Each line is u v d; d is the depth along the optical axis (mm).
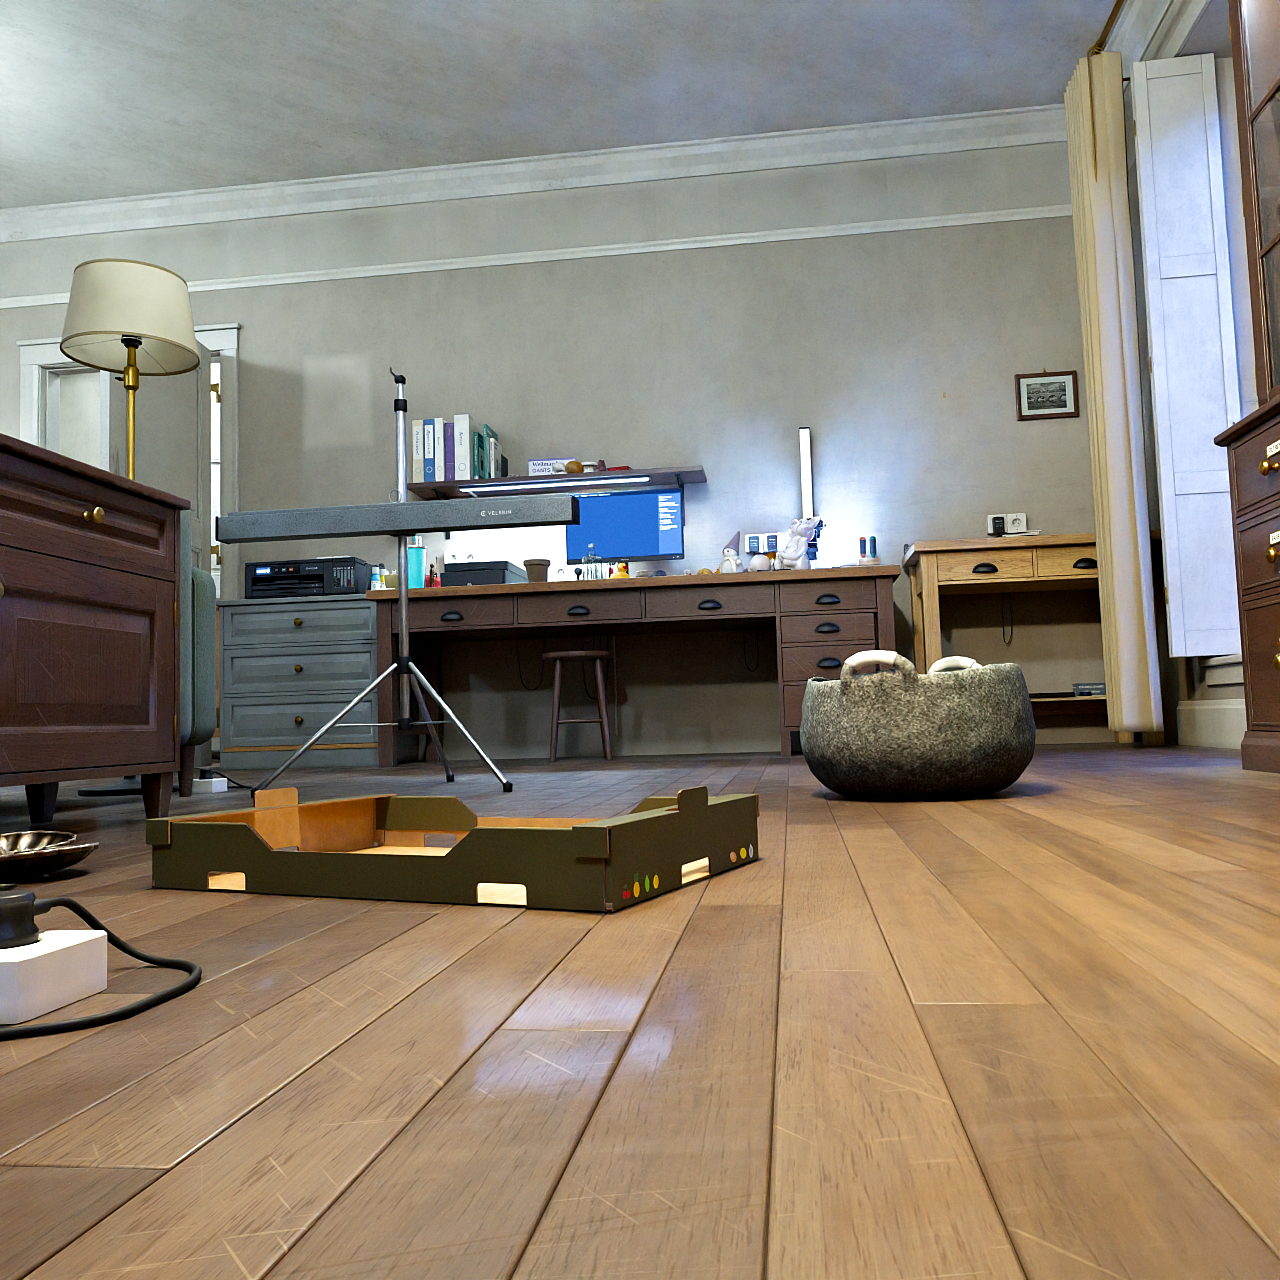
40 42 4297
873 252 5136
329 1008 622
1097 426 4093
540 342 5318
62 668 1775
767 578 4343
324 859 1040
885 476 5055
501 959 738
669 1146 405
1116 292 4033
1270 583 2413
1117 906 862
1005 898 914
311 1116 449
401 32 4306
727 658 5092
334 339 5459
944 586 4564
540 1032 560
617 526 4937
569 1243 332
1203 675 4048
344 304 5465
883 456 5063
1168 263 3983
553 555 5235
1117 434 3985
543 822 1345
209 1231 348
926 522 5017
